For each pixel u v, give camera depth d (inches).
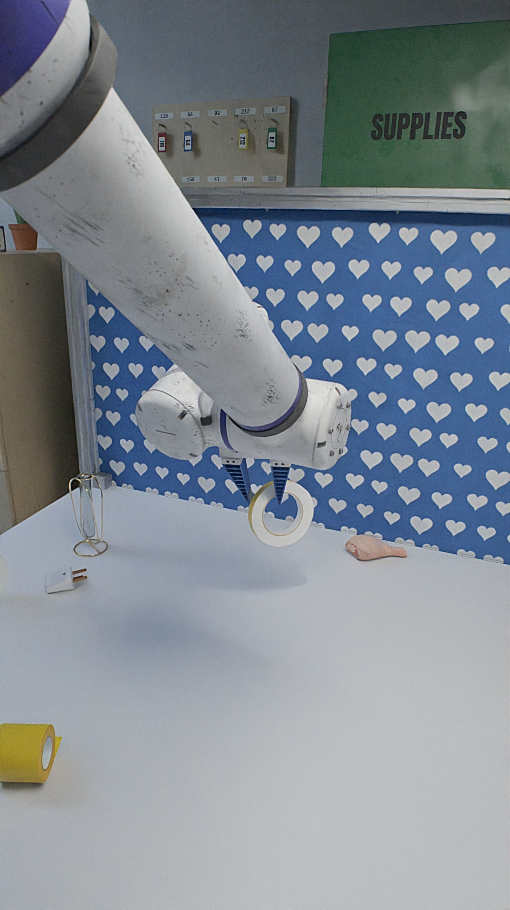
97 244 12.83
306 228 45.97
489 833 26.45
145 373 56.11
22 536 51.45
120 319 55.08
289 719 32.79
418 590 45.32
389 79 48.16
